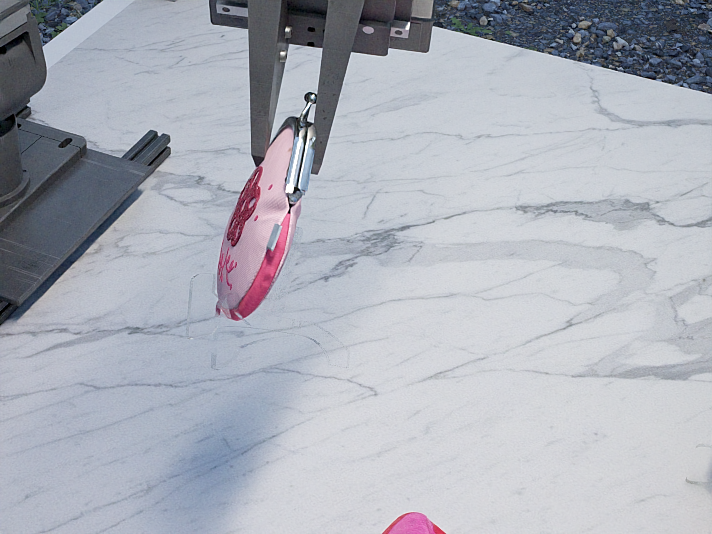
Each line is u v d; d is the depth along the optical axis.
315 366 0.904
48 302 0.941
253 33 0.623
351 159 1.111
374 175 1.094
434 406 0.879
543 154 1.135
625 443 0.862
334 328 0.936
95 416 0.853
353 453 0.841
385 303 0.962
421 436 0.856
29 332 0.914
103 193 1.006
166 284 0.965
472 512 0.807
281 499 0.806
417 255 1.010
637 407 0.890
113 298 0.949
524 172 1.110
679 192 1.100
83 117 1.139
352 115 1.167
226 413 0.863
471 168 1.111
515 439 0.859
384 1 0.640
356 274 0.987
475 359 0.919
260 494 0.809
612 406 0.889
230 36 1.270
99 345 0.908
